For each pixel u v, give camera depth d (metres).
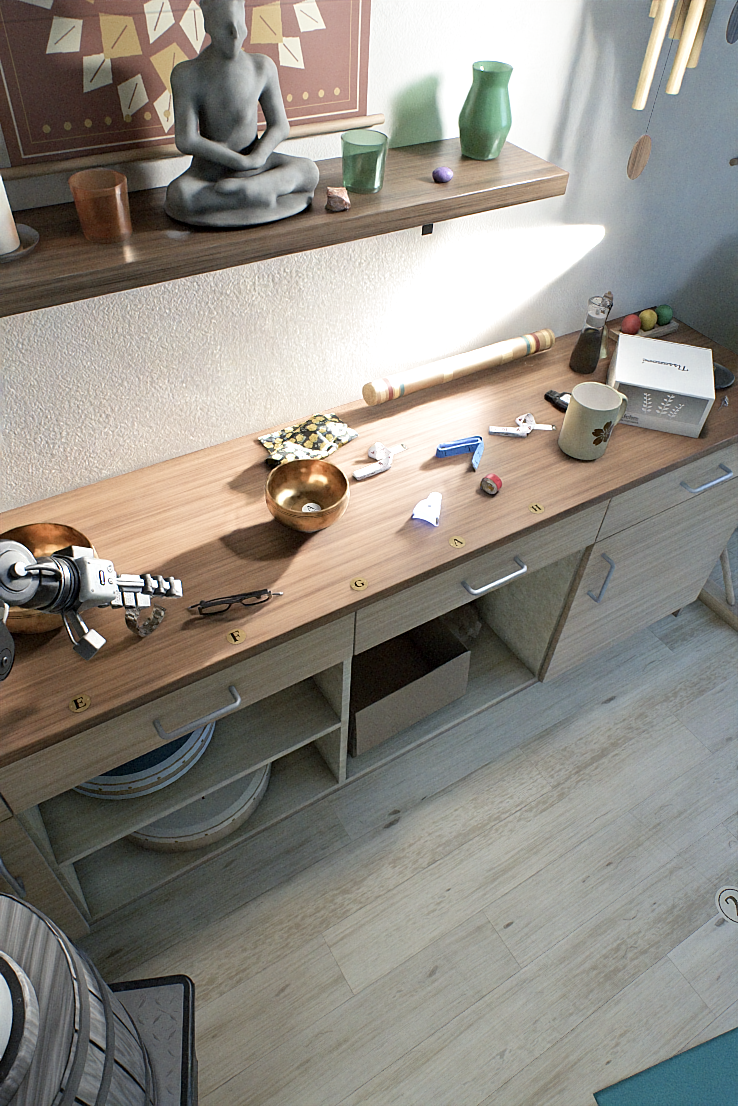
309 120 1.184
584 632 1.917
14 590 0.788
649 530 1.721
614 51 1.417
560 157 1.511
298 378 1.519
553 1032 1.524
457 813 1.836
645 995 1.579
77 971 0.912
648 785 1.911
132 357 1.295
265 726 1.548
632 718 2.046
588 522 1.532
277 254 1.064
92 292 0.960
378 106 1.240
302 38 1.099
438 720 1.889
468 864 1.751
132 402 1.352
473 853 1.770
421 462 1.499
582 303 1.840
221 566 1.281
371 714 1.701
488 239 1.549
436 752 1.948
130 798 1.428
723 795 1.901
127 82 1.018
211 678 1.186
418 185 1.183
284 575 1.274
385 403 1.633
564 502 1.435
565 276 1.745
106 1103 0.956
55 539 1.222
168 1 0.982
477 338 1.722
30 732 1.050
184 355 1.347
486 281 1.622
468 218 1.487
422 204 1.139
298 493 1.384
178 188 1.001
